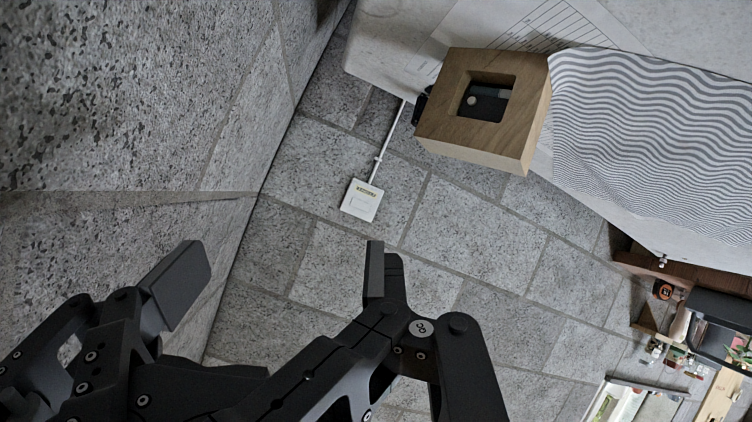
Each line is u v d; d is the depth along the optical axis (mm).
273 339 769
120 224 182
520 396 947
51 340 67
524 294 903
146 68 144
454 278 846
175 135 215
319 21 510
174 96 189
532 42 262
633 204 474
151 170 200
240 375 66
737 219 317
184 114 215
